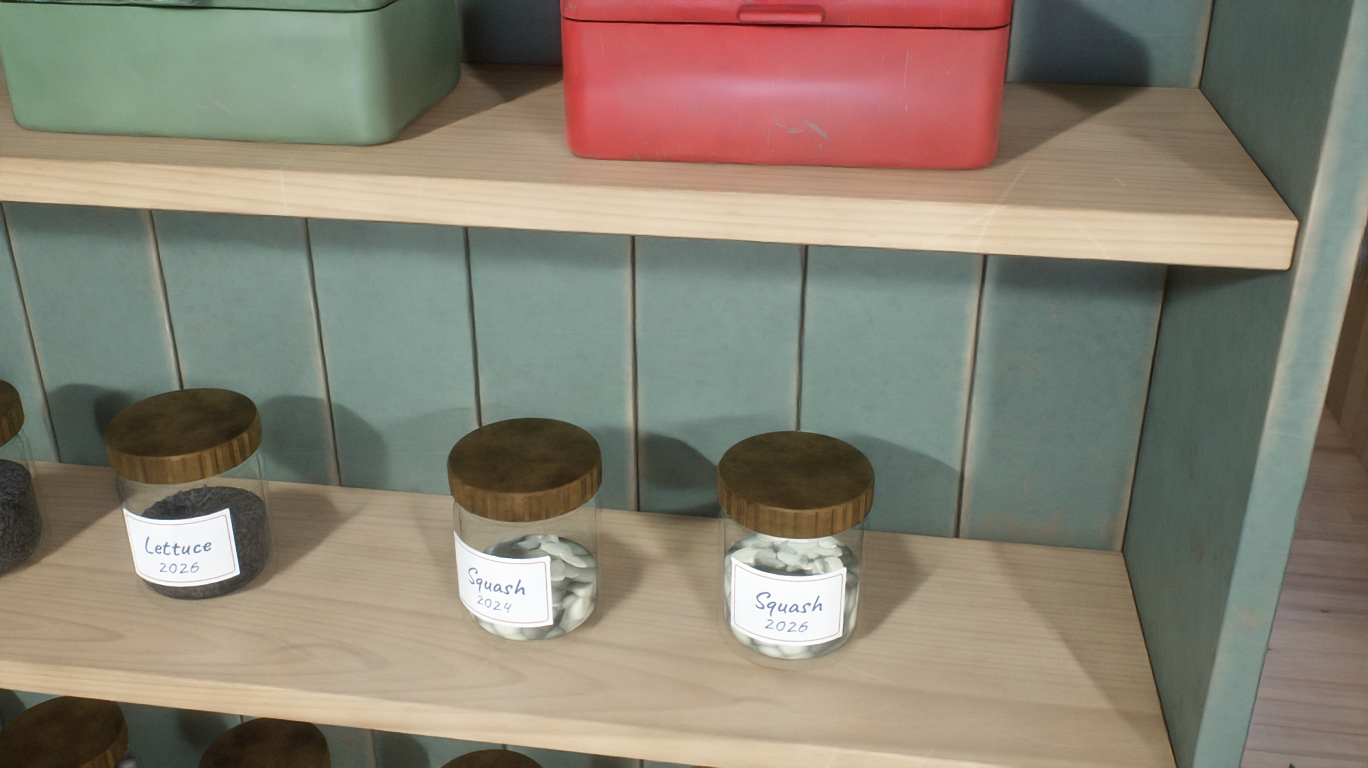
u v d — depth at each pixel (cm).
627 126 51.9
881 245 49.6
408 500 79.0
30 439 82.9
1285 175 49.1
